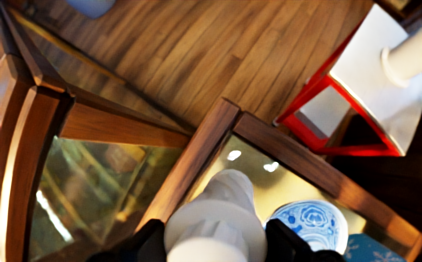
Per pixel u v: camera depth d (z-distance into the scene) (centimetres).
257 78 113.8
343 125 102.2
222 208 7.9
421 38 18.7
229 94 114.3
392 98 30.8
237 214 7.8
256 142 23.1
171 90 118.7
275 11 119.5
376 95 31.4
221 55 118.4
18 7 52.5
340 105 75.2
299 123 86.1
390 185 41.3
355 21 112.3
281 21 117.8
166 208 23.1
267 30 117.8
